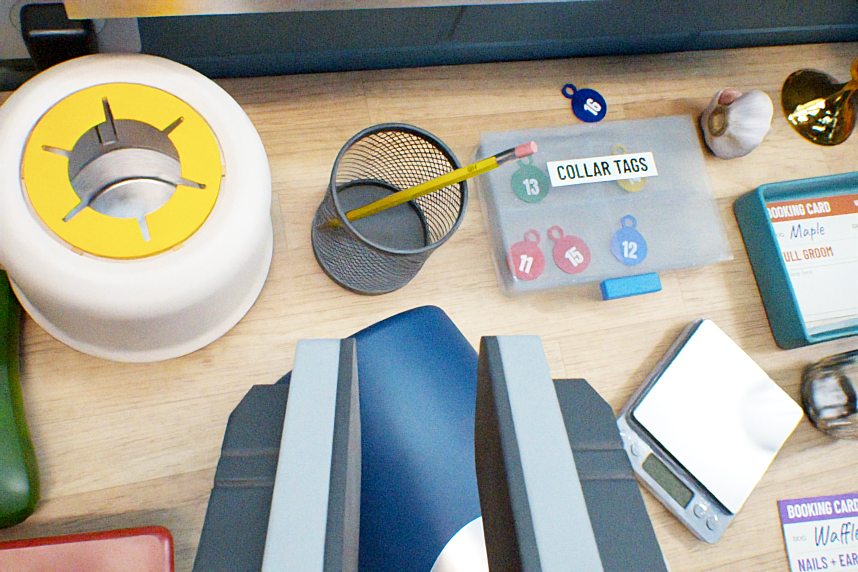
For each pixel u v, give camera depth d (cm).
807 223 62.8
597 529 7.3
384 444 38.2
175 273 37.2
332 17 51.6
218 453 48.6
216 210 39.0
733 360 56.9
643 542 7.2
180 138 38.8
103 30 46.5
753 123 59.1
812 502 57.3
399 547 37.3
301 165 54.9
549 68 62.0
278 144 54.9
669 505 53.6
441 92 59.1
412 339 40.7
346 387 8.4
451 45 58.6
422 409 38.9
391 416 38.6
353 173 55.7
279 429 8.4
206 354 50.0
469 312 55.0
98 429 47.4
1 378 43.4
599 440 8.3
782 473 57.6
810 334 60.6
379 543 37.7
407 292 54.3
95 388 47.9
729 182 63.3
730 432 55.3
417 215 55.7
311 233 53.3
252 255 40.5
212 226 38.3
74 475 46.4
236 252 38.7
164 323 39.8
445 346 41.5
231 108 40.3
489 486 8.8
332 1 36.2
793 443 58.5
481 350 9.4
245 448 8.2
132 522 46.5
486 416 9.0
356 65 58.4
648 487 53.9
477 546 37.0
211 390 49.5
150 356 45.4
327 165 55.4
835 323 61.5
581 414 8.6
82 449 46.9
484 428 9.2
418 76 59.0
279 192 54.0
